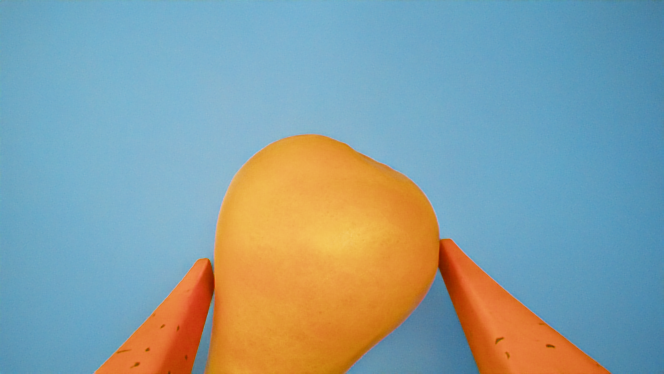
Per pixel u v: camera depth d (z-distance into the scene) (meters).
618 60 0.179
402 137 0.172
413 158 0.171
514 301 0.098
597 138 0.173
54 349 0.157
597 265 0.164
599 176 0.170
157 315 0.105
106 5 0.183
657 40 0.181
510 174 0.170
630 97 0.176
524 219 0.167
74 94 0.175
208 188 0.168
